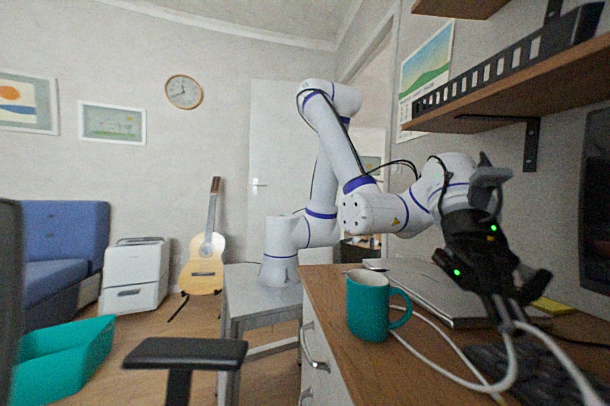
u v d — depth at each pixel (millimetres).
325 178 940
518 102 537
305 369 670
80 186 1903
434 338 409
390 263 713
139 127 1958
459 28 899
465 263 344
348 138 587
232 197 2115
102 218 1835
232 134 2108
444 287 562
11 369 410
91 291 1835
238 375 697
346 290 415
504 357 357
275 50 2175
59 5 1884
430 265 717
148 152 1982
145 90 1976
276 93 2061
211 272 1749
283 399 1078
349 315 404
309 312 638
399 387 310
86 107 1895
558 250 605
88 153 1909
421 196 498
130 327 1585
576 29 401
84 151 1905
